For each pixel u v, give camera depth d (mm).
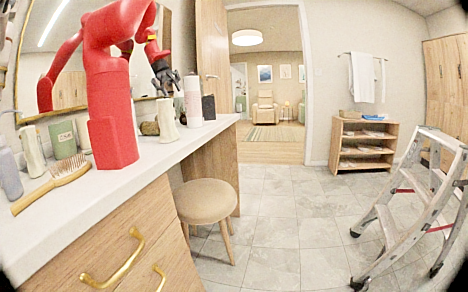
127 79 255
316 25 1471
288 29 3109
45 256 52
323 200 1204
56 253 69
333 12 1350
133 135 280
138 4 226
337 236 793
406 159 512
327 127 1746
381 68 1237
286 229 965
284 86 5327
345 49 1448
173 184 1060
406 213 691
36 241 50
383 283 318
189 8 1124
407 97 1286
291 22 2713
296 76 5128
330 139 1768
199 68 1011
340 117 1542
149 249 245
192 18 1199
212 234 978
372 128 1570
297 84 5189
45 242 61
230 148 1015
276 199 1326
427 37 818
